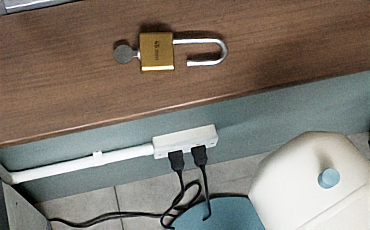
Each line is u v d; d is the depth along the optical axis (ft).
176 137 4.628
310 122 5.289
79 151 4.541
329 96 4.637
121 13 2.932
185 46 2.907
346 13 2.960
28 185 5.174
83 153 4.617
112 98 2.847
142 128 4.342
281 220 2.355
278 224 2.369
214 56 2.901
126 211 5.928
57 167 4.638
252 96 4.203
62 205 5.924
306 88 4.308
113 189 5.967
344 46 2.927
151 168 5.613
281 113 4.796
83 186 5.686
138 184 5.983
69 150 4.457
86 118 2.825
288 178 2.330
